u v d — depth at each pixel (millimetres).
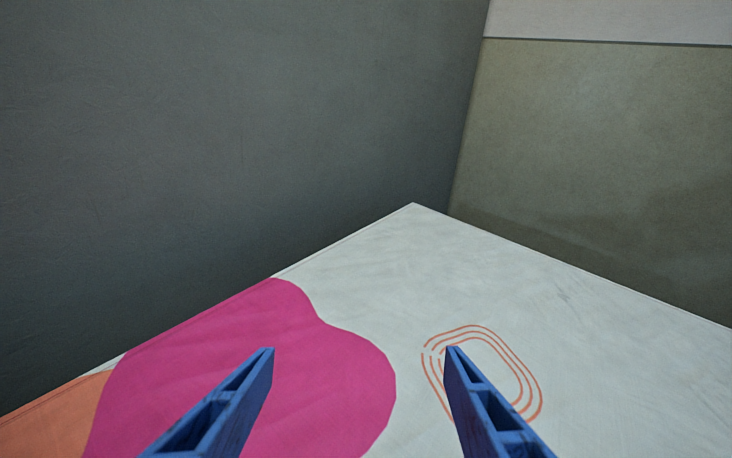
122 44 355
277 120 564
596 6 1058
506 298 485
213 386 287
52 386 396
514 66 1264
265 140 555
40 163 328
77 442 232
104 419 249
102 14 334
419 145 1108
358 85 727
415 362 346
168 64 398
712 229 1003
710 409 345
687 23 933
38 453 223
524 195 1359
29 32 296
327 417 276
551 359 380
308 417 273
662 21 966
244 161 532
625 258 1174
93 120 353
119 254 415
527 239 1396
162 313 490
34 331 365
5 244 324
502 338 401
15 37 290
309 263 494
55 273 365
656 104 1019
